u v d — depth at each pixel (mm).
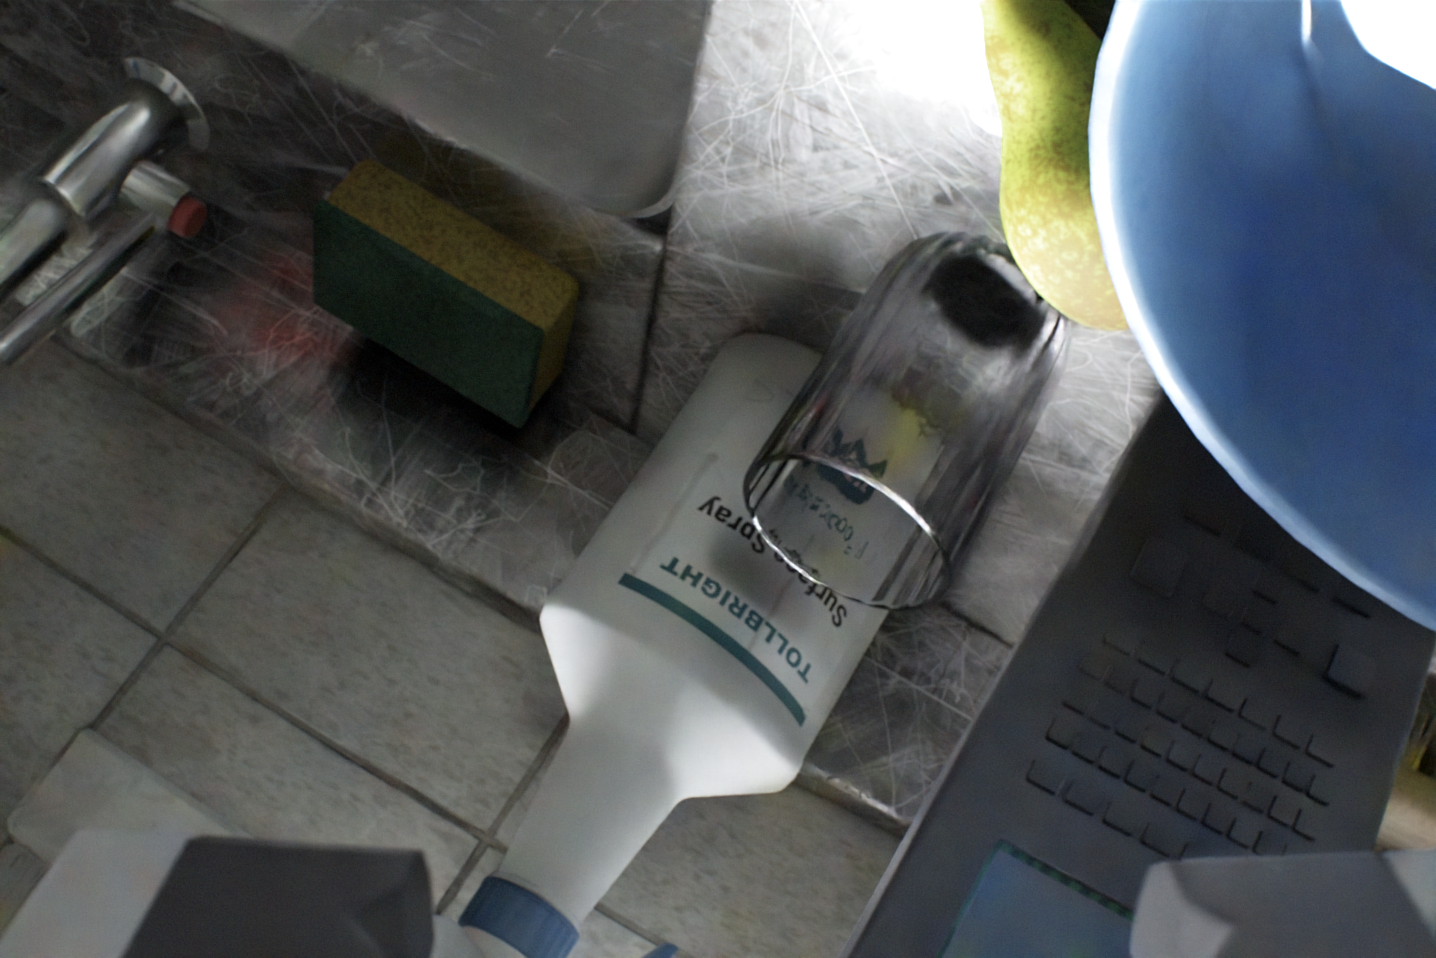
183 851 68
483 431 703
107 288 714
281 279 727
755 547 566
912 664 676
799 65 503
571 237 629
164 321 710
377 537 691
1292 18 359
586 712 550
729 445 582
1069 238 420
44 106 758
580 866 525
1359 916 64
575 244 631
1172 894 67
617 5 660
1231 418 372
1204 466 482
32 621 660
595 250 628
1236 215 372
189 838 69
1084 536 467
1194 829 427
